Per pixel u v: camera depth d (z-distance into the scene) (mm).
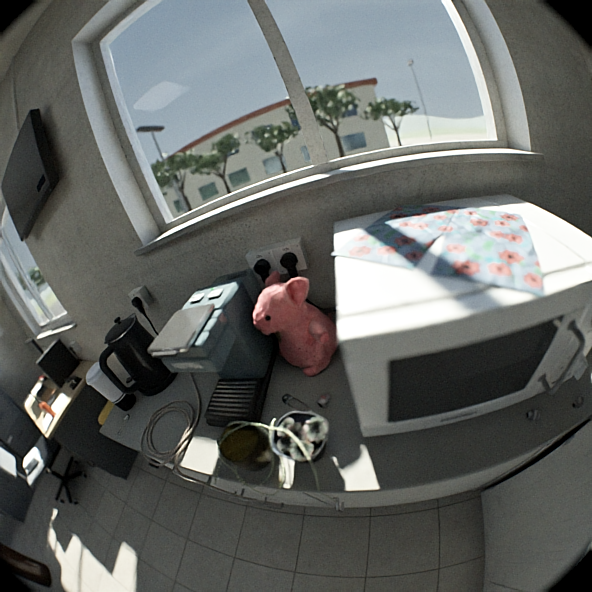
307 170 563
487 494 482
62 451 1383
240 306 461
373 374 227
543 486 202
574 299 126
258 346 503
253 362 478
